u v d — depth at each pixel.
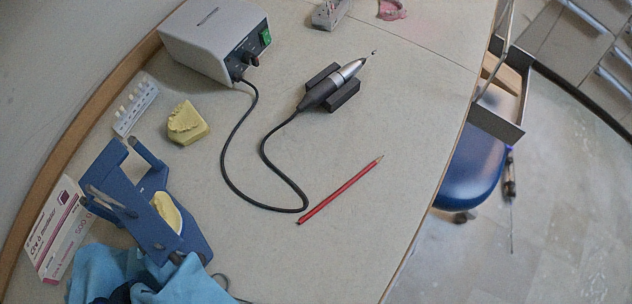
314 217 0.432
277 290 0.388
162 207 0.379
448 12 0.621
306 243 0.416
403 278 1.115
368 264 0.400
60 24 0.350
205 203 0.444
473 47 0.572
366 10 0.619
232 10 0.494
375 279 0.391
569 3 1.032
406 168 0.460
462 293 1.068
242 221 0.431
